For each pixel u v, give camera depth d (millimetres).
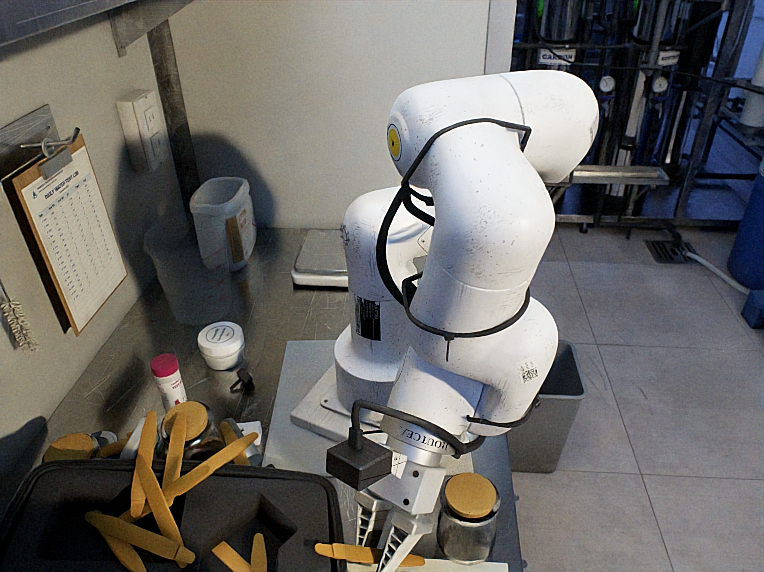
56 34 747
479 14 951
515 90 422
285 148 1111
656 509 1589
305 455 700
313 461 693
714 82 2454
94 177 779
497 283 391
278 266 1069
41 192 673
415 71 1011
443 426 533
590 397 1955
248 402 780
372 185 1138
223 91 1060
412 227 600
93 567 480
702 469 1698
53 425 749
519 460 1666
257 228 1194
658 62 2495
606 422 1860
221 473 589
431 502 552
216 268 884
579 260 2691
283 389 796
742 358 2102
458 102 404
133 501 538
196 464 586
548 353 459
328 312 947
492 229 360
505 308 419
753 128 2532
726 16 3705
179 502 576
